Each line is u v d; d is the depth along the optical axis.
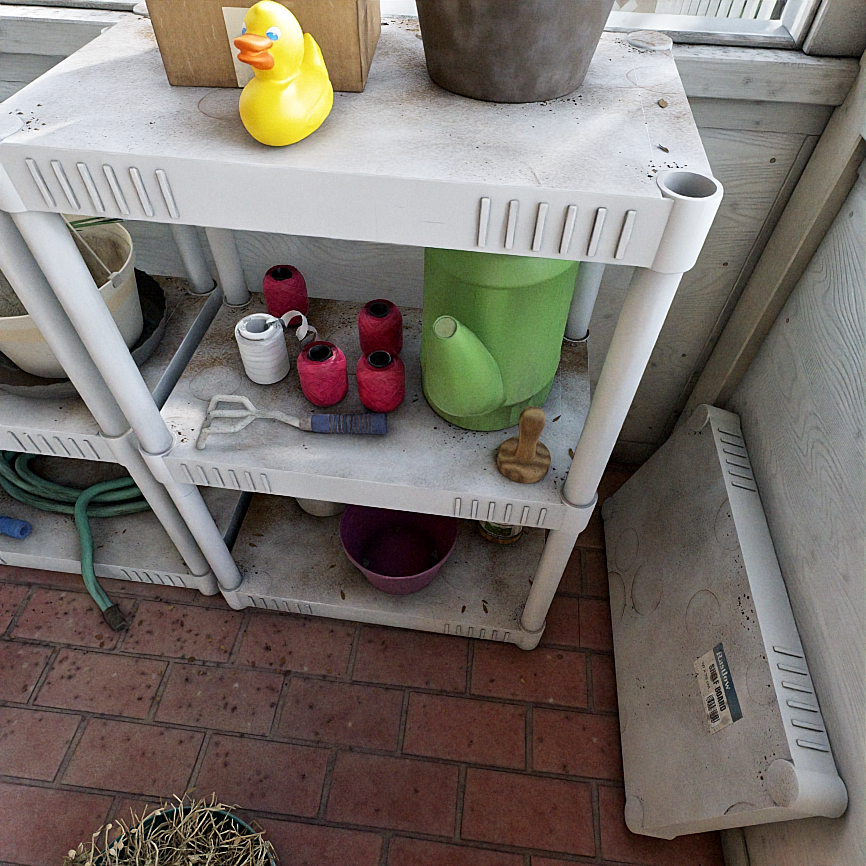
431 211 0.460
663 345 1.115
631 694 0.992
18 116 0.495
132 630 1.109
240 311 0.963
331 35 0.502
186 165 0.459
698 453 0.993
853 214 0.749
